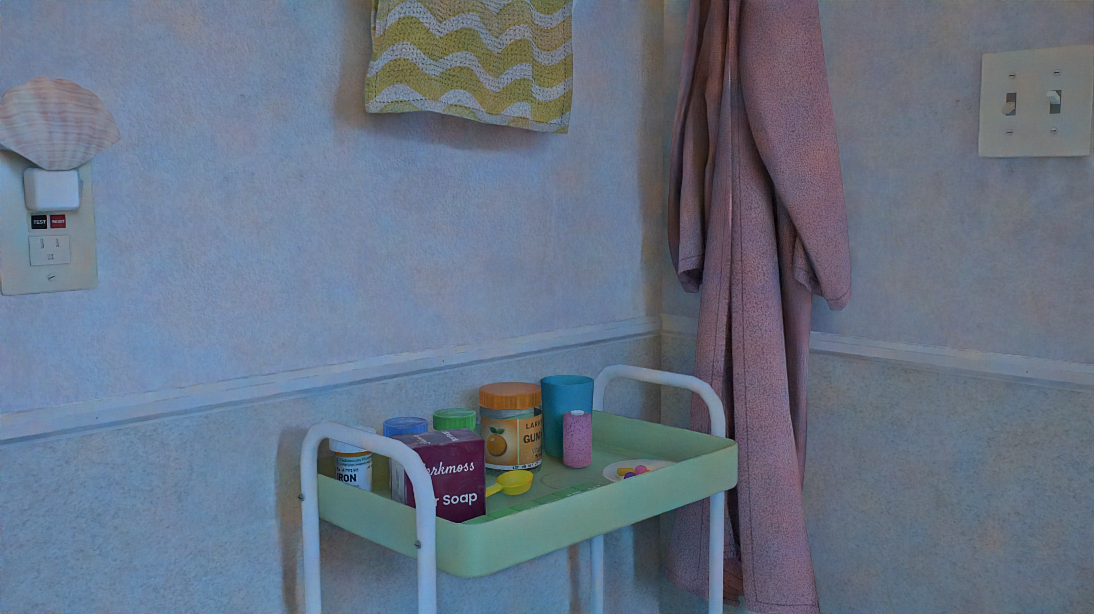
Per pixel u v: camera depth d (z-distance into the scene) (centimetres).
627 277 145.6
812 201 122.6
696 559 136.5
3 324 89.7
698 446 121.2
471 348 125.7
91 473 96.1
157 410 98.9
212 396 102.7
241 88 103.2
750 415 130.1
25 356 91.2
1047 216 111.9
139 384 98.5
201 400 101.9
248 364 106.2
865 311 128.2
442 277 122.8
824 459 134.2
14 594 92.2
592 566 136.0
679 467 108.6
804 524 129.5
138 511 99.5
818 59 121.5
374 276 116.0
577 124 136.2
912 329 124.1
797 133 122.3
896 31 122.2
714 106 130.9
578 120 136.3
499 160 127.4
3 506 91.0
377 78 104.2
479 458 102.8
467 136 123.6
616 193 142.6
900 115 122.7
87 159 89.3
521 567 135.9
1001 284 116.1
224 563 106.2
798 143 122.4
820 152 122.1
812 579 129.1
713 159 132.1
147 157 97.2
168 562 102.0
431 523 90.8
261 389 106.3
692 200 134.9
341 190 112.1
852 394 130.5
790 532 128.8
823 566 135.8
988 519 119.5
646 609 154.8
